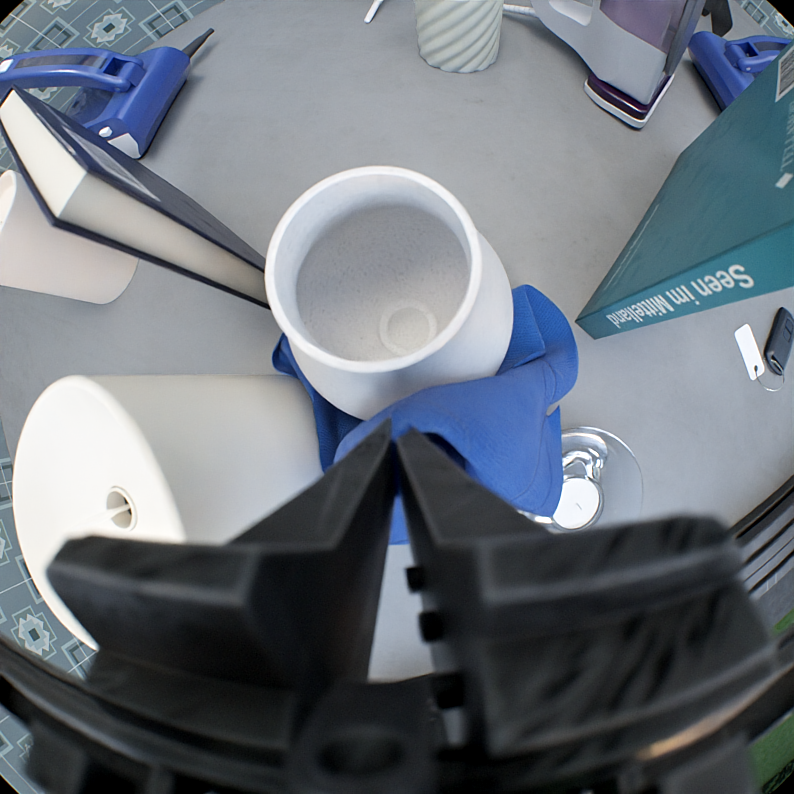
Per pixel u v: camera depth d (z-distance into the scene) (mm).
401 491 95
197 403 139
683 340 284
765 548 243
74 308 343
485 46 256
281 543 54
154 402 117
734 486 282
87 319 341
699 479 287
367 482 72
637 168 281
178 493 102
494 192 296
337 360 131
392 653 321
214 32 316
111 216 101
